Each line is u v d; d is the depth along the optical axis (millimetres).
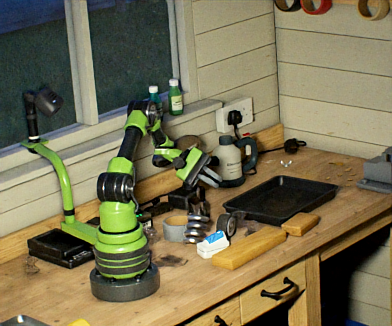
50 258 3166
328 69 3822
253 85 3898
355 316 4051
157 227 3369
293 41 3891
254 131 3943
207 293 2918
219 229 3217
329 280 4089
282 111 4016
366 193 3499
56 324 2806
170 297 2904
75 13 3301
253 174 3734
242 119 3829
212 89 3748
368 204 3410
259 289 3125
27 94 3108
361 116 3782
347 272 4019
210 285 2955
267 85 3953
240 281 3008
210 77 3731
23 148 3231
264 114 3968
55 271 3117
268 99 3970
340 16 3724
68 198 3026
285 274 3201
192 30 3637
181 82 3690
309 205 3355
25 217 3257
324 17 3771
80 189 3395
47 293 2984
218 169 3643
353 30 3704
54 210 3333
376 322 3991
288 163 3794
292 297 3280
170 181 3646
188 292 2925
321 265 4095
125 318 2809
